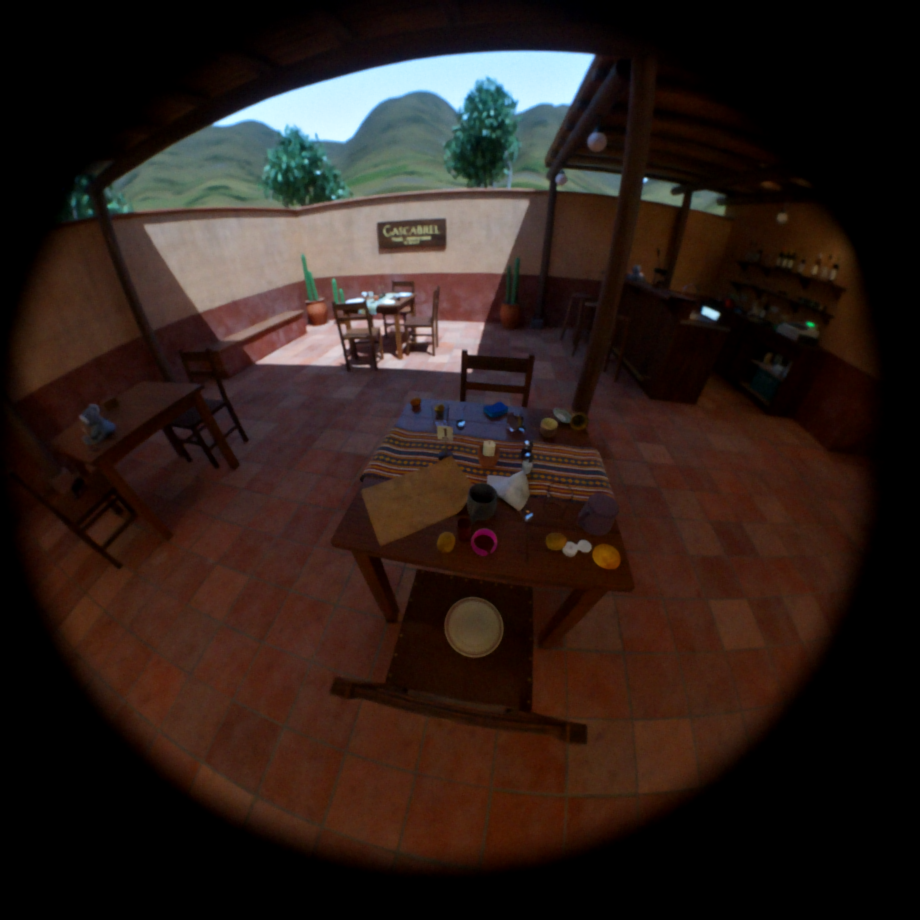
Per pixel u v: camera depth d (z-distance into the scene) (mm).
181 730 741
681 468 1971
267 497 1845
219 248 3342
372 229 4661
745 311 3272
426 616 853
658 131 1961
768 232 2623
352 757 777
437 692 674
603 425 2471
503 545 749
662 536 1511
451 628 810
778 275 2589
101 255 1915
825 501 1518
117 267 2025
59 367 1751
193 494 1845
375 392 3061
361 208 4463
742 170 2222
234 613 1200
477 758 782
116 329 2262
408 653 761
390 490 921
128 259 2207
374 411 2738
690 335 2370
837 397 1896
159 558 1396
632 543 1496
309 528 1647
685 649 1000
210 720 802
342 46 977
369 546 753
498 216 4196
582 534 763
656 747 720
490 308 5151
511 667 720
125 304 2303
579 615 833
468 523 765
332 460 2162
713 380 3297
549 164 3639
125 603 1133
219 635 1101
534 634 1154
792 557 1238
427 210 4331
